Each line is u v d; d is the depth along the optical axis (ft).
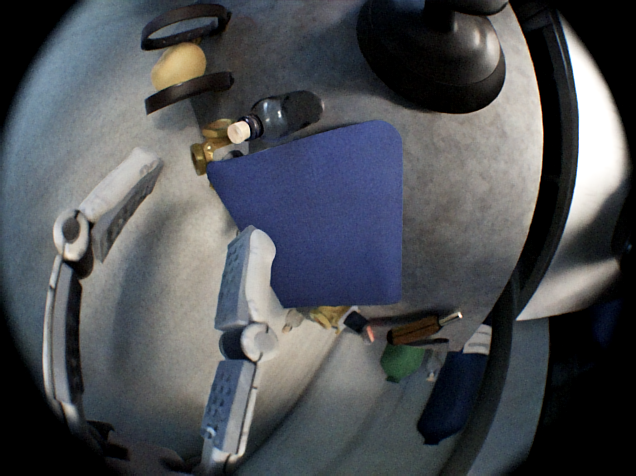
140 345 0.652
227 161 0.632
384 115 0.524
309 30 0.423
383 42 0.243
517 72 0.172
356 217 0.648
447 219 0.609
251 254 0.206
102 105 0.416
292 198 0.647
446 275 0.743
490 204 0.478
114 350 0.478
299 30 0.433
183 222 0.985
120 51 0.335
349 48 0.426
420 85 0.351
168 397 0.668
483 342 1.252
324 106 0.598
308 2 0.337
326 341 2.430
